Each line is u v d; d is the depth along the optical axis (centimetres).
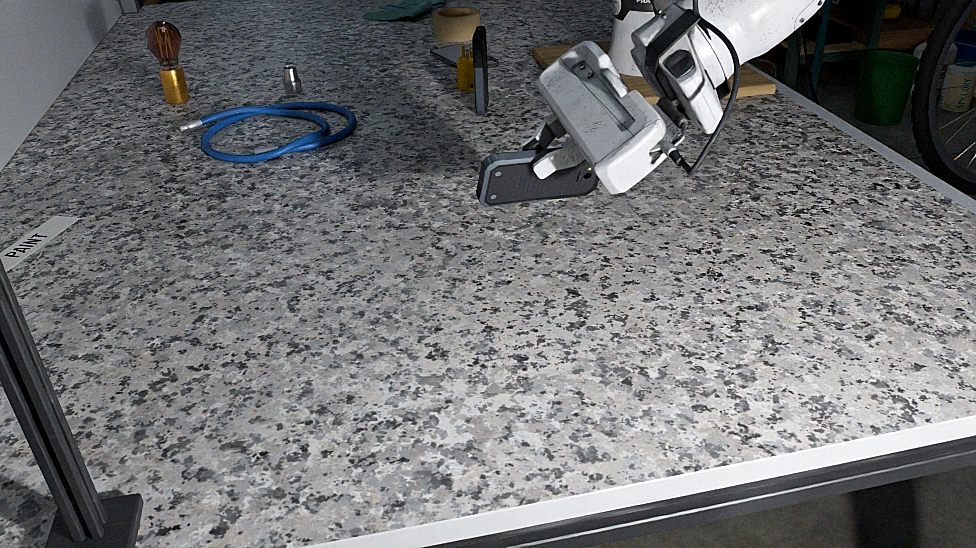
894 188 100.2
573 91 78.6
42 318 82.0
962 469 174.9
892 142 330.0
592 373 71.2
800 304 79.1
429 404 68.5
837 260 85.9
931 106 191.8
